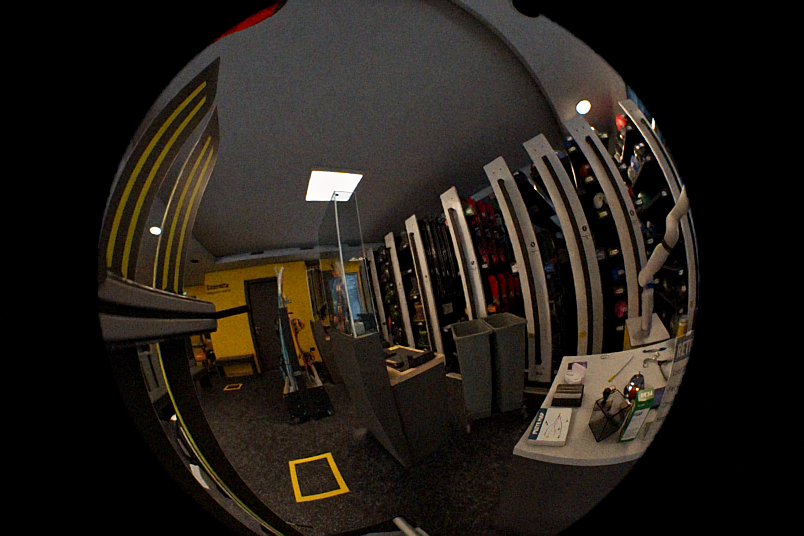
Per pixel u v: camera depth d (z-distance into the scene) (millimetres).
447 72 681
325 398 1659
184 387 95
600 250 826
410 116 1151
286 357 1693
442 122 1241
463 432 1104
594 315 862
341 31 260
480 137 1437
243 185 1334
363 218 3106
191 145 470
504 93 795
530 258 1362
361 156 1584
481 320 1510
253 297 3441
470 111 1083
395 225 3752
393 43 425
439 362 1103
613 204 600
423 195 2673
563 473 101
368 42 396
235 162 992
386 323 1656
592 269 873
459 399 1637
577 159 894
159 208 595
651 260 222
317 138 1182
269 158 1176
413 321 3120
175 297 97
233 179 1171
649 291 268
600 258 830
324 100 815
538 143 1007
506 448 751
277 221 2352
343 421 1531
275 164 1286
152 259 1010
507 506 168
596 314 846
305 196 1944
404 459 823
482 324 1387
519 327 1083
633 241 478
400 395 930
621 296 822
